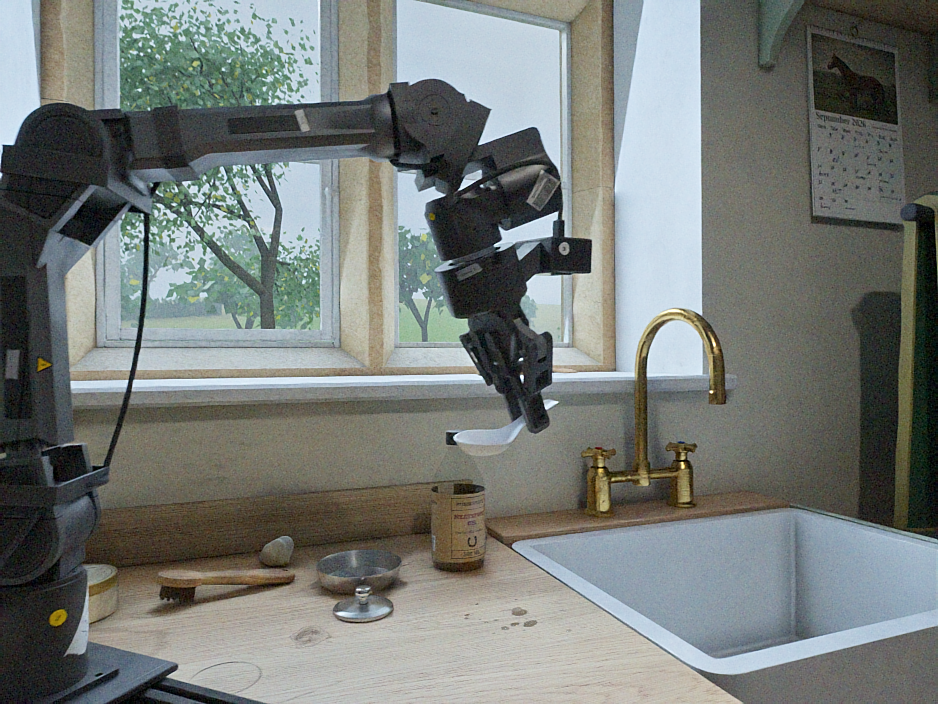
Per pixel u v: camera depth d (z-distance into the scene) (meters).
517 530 1.006
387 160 0.538
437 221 0.530
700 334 0.981
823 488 1.388
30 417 0.462
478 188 0.532
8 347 0.459
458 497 0.834
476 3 1.508
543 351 0.531
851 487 1.420
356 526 0.988
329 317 1.380
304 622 0.685
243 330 1.315
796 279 1.361
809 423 1.373
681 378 1.205
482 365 0.618
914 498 1.201
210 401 0.899
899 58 1.483
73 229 0.504
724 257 1.288
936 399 1.207
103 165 0.454
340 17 1.372
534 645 0.627
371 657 0.604
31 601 0.455
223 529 0.916
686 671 0.573
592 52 1.548
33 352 0.462
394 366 1.343
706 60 1.272
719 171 1.284
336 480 0.998
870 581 1.020
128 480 0.891
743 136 1.307
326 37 1.379
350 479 1.006
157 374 1.175
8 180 0.444
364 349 1.326
